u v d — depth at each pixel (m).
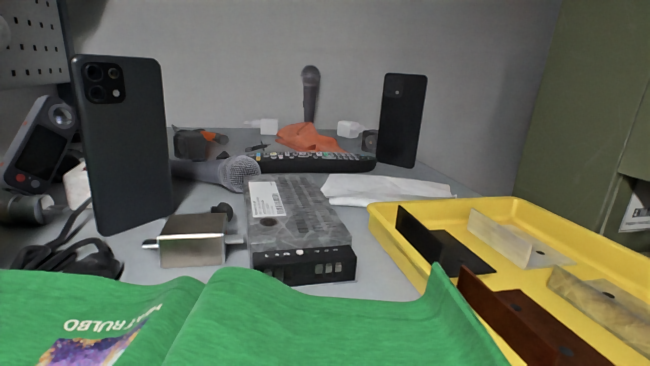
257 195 0.359
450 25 0.958
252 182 0.396
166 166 0.353
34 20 0.583
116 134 0.305
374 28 0.908
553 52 0.560
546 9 1.016
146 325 0.191
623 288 0.288
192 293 0.234
